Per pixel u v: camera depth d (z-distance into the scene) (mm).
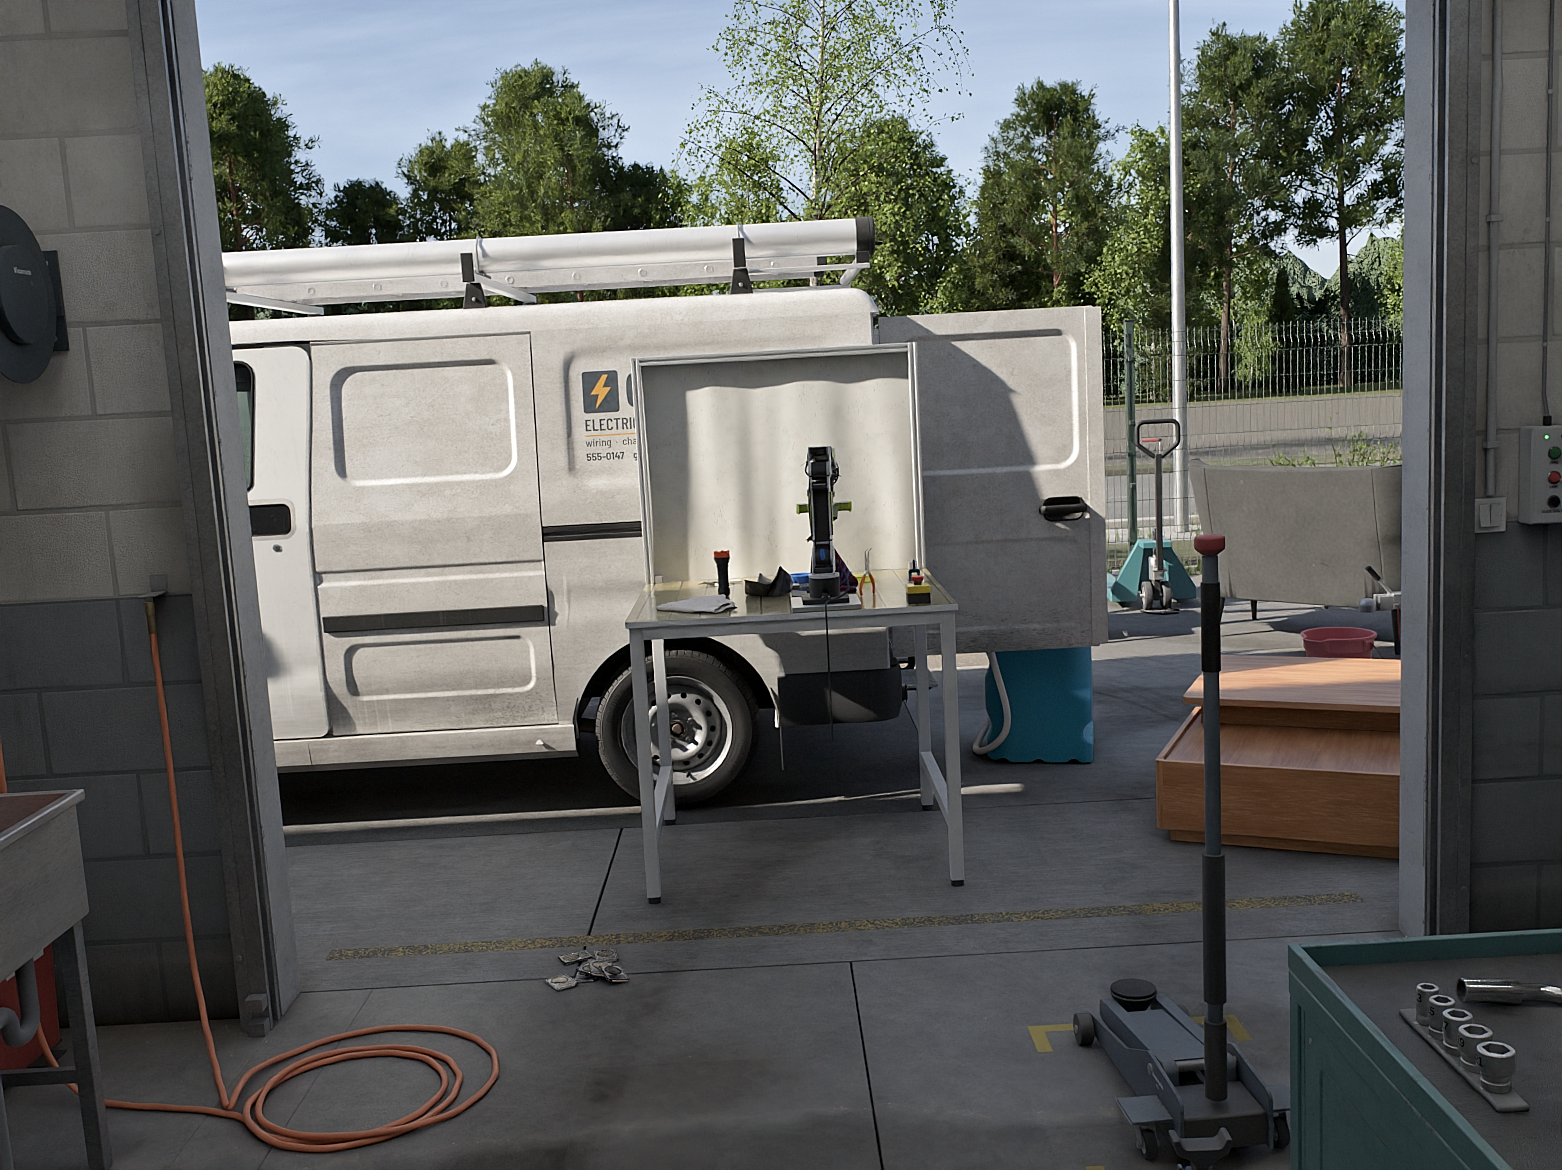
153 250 3467
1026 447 5492
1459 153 3475
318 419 5285
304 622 5342
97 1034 3786
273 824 3849
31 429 3613
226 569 3638
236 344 5398
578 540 5323
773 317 5285
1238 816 4700
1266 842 4715
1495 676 3747
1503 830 3806
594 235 5500
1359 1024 1475
